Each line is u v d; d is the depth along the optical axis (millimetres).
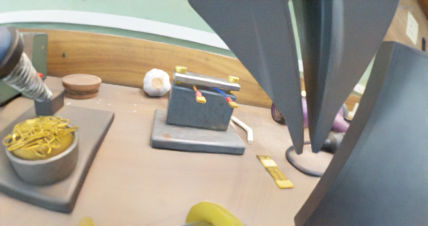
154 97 341
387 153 80
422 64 61
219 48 397
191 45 381
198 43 383
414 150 66
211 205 59
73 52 304
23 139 83
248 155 229
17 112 164
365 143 92
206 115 231
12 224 60
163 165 173
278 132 327
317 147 71
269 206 152
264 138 289
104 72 337
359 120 100
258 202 154
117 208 113
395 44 74
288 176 203
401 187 69
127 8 319
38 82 128
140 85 366
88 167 131
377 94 86
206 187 159
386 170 79
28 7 247
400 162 72
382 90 83
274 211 147
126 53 334
